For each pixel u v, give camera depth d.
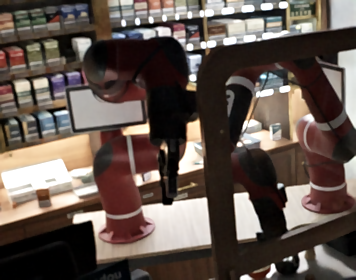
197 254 1.922
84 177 2.536
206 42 2.575
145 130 2.918
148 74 1.095
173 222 2.072
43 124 2.250
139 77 1.111
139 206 1.971
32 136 2.236
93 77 1.115
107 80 1.180
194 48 2.549
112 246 1.910
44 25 2.135
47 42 2.175
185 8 2.488
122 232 1.946
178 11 2.472
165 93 1.080
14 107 2.157
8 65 2.154
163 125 1.066
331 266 1.609
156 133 1.064
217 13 2.568
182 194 2.706
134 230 1.962
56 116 2.275
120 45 1.081
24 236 2.280
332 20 2.931
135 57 1.085
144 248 1.895
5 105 2.132
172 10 2.453
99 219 2.105
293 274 1.575
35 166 2.549
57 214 2.354
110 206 1.911
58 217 2.352
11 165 2.537
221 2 2.589
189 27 2.528
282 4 2.772
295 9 2.847
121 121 1.848
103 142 1.852
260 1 2.716
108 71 1.086
